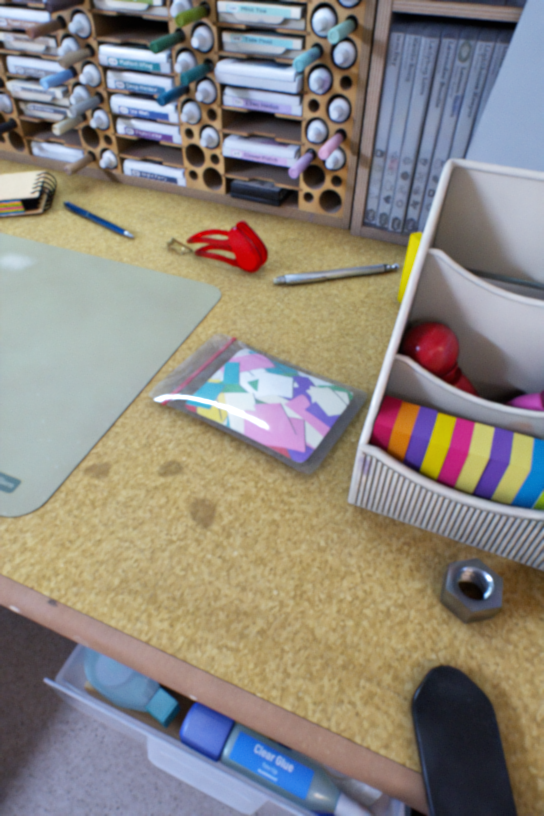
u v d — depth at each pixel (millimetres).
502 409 310
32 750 905
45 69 650
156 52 525
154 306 512
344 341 479
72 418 408
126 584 315
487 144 463
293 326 494
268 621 300
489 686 278
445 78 480
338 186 598
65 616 302
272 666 284
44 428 400
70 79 628
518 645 292
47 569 321
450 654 289
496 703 272
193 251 588
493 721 260
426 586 316
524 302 305
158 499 358
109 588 313
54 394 426
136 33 609
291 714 268
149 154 684
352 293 533
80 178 722
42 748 907
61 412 412
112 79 622
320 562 326
